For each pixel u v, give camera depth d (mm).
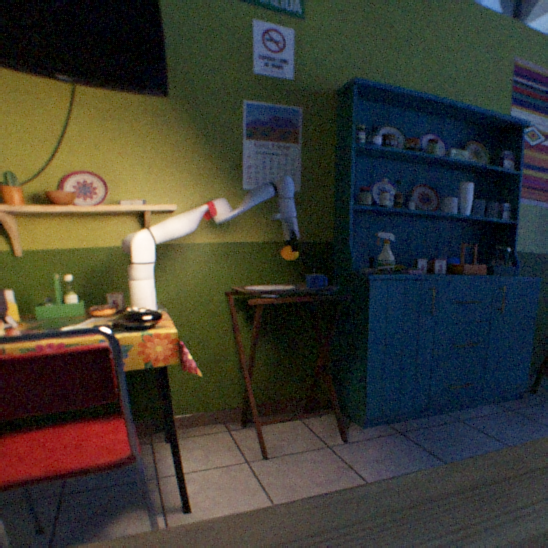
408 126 2312
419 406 2488
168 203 1901
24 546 1290
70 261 1776
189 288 2088
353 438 2273
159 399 2033
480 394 2693
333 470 1941
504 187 2712
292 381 2534
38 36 1367
